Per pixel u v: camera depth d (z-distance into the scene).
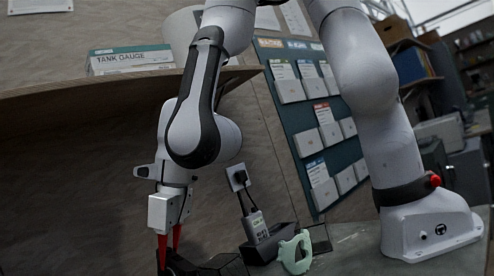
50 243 0.558
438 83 3.296
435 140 1.665
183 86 0.468
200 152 0.445
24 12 0.608
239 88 1.078
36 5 0.634
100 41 0.760
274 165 1.098
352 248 0.597
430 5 4.439
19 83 0.584
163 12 0.933
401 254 0.456
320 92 1.398
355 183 1.412
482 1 3.657
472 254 0.356
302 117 1.276
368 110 0.438
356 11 0.469
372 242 0.585
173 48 0.768
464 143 1.736
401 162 0.459
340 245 0.640
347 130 1.483
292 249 0.554
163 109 0.566
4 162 0.528
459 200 0.433
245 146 1.027
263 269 0.658
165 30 0.780
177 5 0.981
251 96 1.109
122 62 0.625
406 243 0.449
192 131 0.441
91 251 0.619
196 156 0.447
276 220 1.036
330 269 0.539
